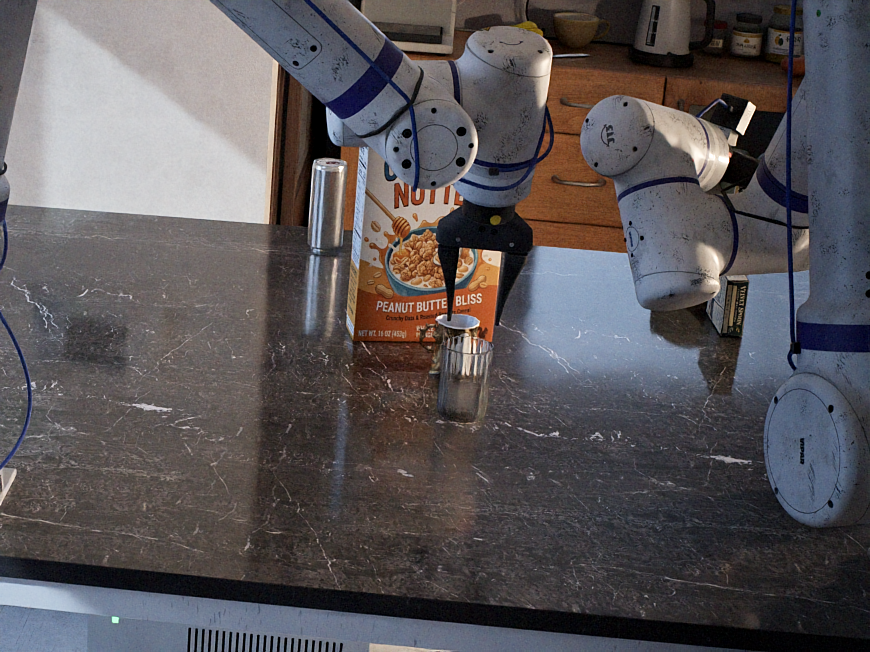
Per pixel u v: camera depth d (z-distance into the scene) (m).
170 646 2.710
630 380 2.529
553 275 2.948
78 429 2.318
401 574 1.979
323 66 1.920
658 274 2.143
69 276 2.869
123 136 3.706
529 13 5.256
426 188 1.967
